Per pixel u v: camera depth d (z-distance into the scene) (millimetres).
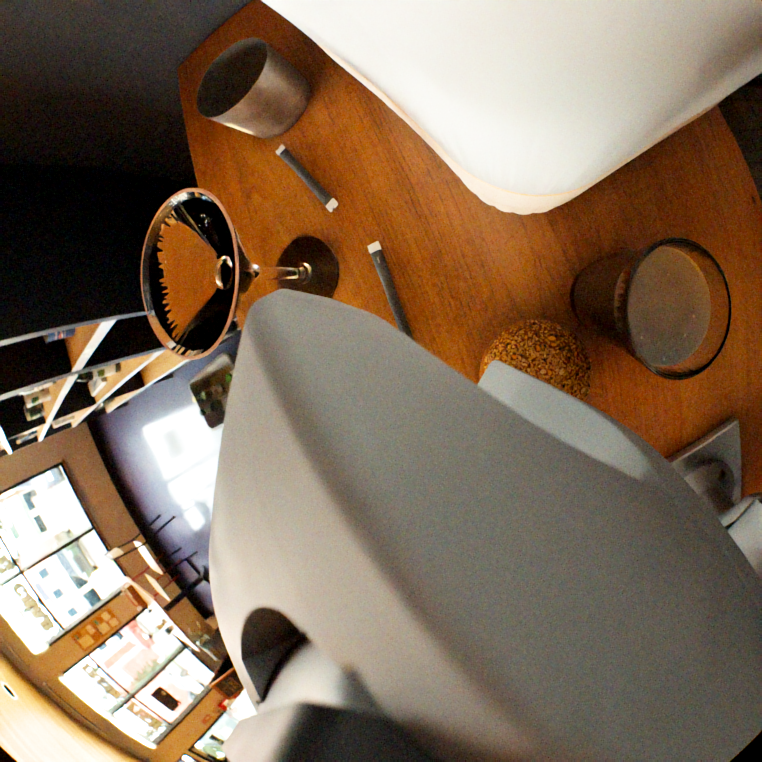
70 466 2512
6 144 190
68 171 365
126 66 249
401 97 104
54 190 341
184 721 1897
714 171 136
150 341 869
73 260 390
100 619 1979
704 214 156
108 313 450
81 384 1293
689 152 144
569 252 222
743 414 172
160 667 2256
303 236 308
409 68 57
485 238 246
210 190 340
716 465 177
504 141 78
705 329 108
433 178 248
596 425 61
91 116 299
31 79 128
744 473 175
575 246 219
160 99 369
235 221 336
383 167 261
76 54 156
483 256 251
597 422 61
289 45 250
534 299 243
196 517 2316
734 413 177
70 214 380
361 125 255
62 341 594
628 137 55
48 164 318
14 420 876
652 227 185
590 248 214
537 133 64
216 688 2453
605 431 58
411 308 286
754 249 135
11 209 258
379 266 280
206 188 342
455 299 269
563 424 70
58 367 572
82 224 407
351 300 306
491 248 246
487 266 252
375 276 291
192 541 2535
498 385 98
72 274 387
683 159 150
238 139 307
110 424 2673
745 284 150
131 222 516
